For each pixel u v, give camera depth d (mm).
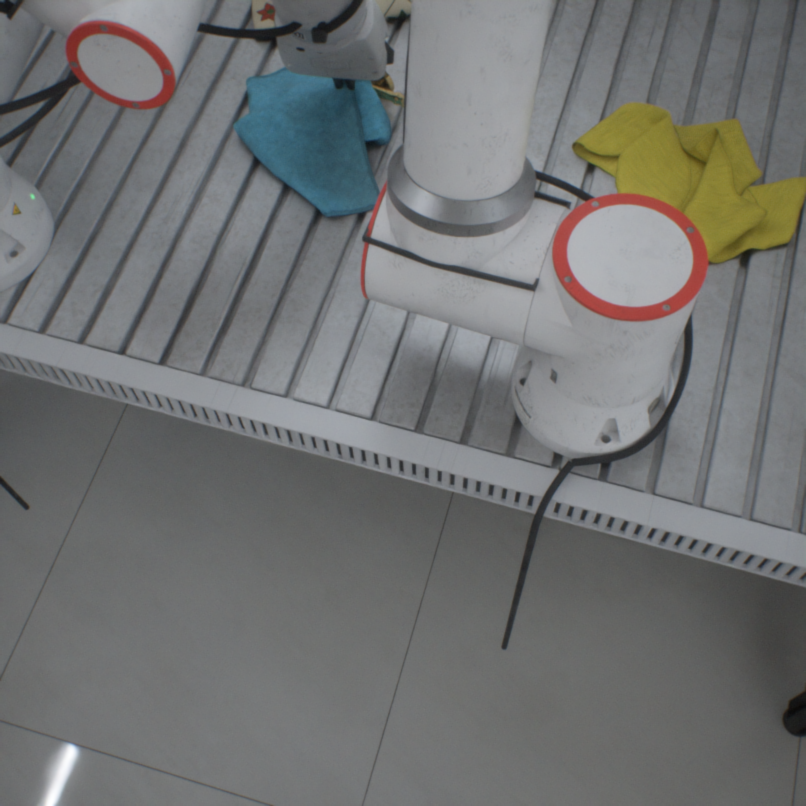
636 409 862
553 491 892
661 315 727
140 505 1683
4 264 990
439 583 1608
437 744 1497
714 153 1035
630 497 896
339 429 935
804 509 885
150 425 1749
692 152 1046
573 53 1134
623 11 1162
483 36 625
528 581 1605
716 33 1142
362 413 938
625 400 842
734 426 921
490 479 908
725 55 1127
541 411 890
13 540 1661
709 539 877
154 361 971
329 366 962
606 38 1143
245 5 1184
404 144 742
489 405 938
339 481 1692
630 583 1599
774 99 1111
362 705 1526
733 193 1022
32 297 1007
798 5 1158
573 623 1573
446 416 934
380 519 1659
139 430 1746
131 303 1000
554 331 777
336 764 1488
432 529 1649
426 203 735
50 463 1722
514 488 903
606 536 1635
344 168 1064
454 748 1494
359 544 1641
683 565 1610
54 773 1494
